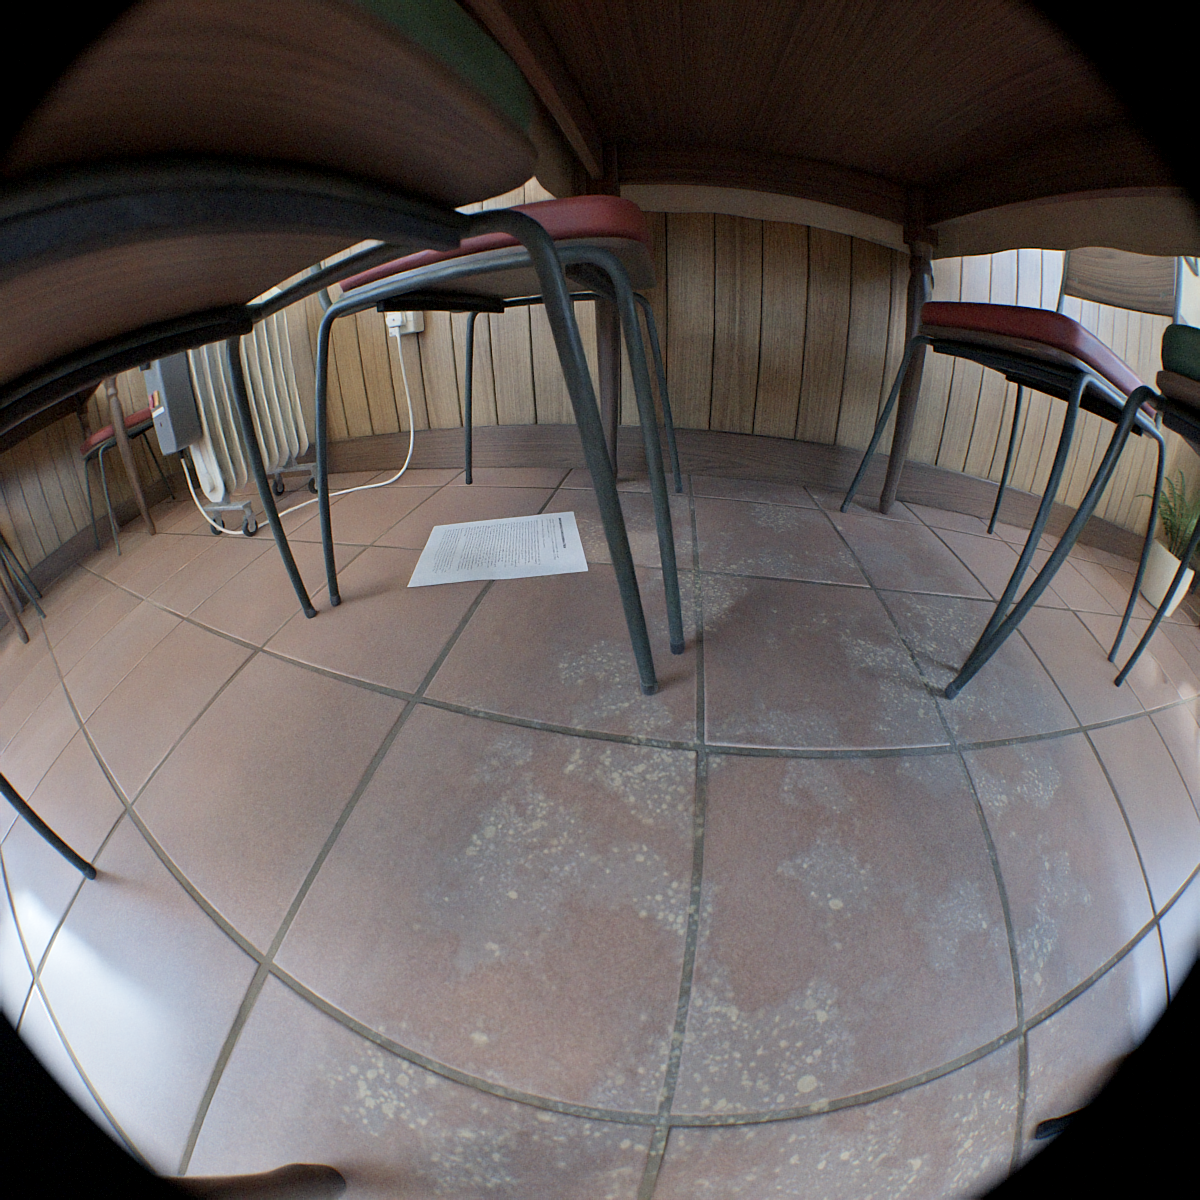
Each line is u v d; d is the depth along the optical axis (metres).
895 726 0.324
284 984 0.143
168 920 0.140
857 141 0.308
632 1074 0.125
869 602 0.500
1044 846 0.154
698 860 0.254
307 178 0.076
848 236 0.563
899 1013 0.112
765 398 0.818
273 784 0.291
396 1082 0.106
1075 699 0.265
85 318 0.067
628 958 0.196
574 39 0.201
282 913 0.191
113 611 0.530
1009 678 0.335
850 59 0.136
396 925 0.207
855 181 0.421
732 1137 0.075
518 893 0.238
